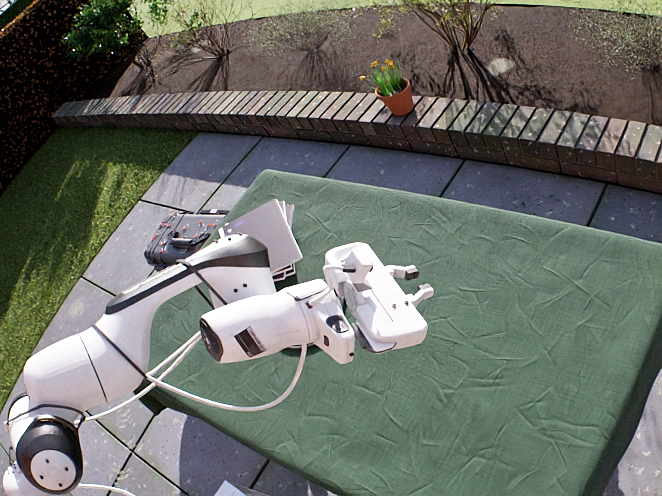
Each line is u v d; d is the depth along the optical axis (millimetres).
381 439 1003
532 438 922
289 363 1159
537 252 1133
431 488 922
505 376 1003
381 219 1311
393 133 2452
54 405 604
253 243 806
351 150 2651
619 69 2465
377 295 814
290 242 1285
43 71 4133
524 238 1161
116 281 2684
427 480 933
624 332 976
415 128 2352
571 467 867
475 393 1002
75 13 4125
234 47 3905
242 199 1511
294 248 1270
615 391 918
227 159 2959
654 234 1904
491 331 1064
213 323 717
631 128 1980
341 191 1403
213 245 796
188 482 1880
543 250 1131
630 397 908
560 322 1031
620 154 1923
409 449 976
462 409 992
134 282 2624
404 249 1240
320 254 1307
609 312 1010
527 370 997
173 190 2970
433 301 1141
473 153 2333
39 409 601
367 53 3204
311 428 1056
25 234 3449
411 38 3153
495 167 2307
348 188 1400
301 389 1114
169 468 1939
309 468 1003
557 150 2079
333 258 845
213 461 1905
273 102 2831
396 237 1266
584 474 853
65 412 625
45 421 586
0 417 2439
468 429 966
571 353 989
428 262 1200
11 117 4019
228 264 777
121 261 2766
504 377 1003
